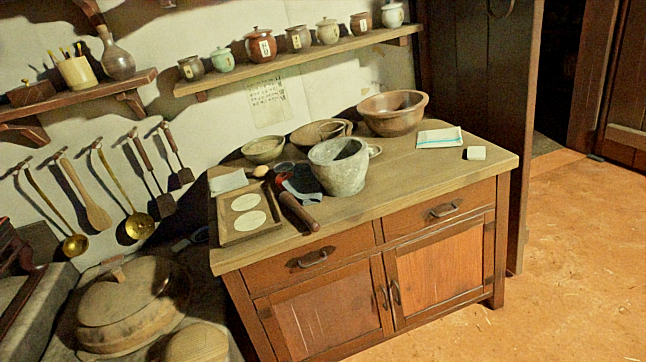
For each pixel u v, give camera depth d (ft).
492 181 3.363
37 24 3.505
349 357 4.064
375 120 4.031
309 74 4.522
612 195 5.520
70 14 3.545
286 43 3.890
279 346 3.429
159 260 3.876
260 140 4.440
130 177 4.345
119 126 4.080
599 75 5.915
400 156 3.714
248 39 3.713
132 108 3.839
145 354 3.225
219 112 4.342
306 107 4.634
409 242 3.369
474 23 3.710
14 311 3.687
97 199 4.336
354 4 4.335
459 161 3.380
